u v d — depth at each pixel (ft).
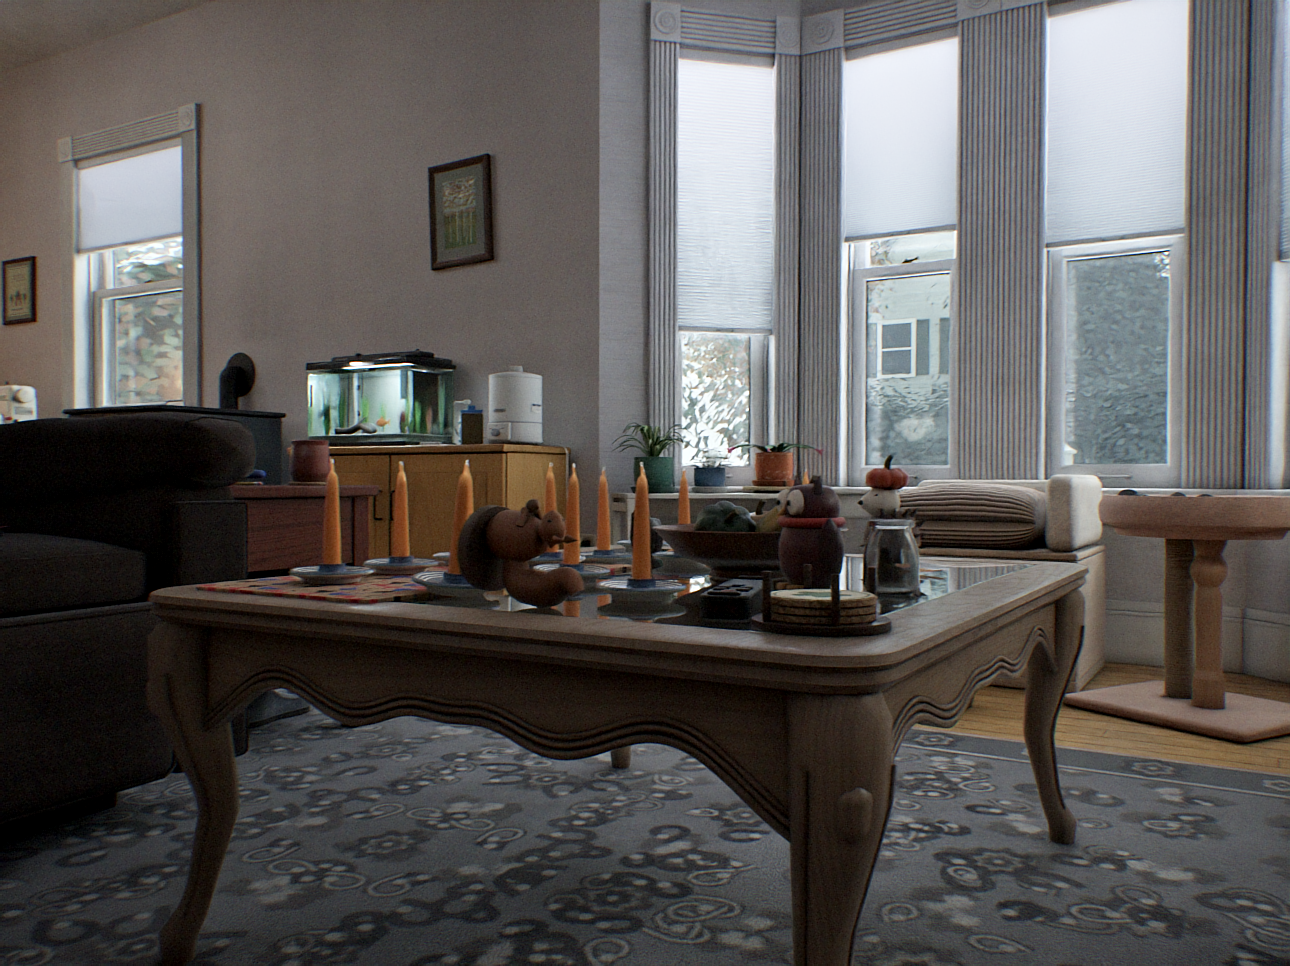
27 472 6.229
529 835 5.598
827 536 3.973
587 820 5.844
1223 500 8.039
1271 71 10.235
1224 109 10.606
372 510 12.435
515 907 4.660
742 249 12.873
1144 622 11.011
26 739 4.973
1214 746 7.657
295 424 15.040
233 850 5.377
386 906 4.671
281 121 15.128
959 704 3.773
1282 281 10.267
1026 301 11.591
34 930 4.441
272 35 15.204
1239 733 7.730
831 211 12.714
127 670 5.415
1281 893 4.874
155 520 5.902
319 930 4.426
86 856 5.301
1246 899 4.799
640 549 3.829
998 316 11.738
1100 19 11.274
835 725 2.659
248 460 6.104
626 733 3.104
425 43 13.728
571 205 12.579
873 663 2.665
